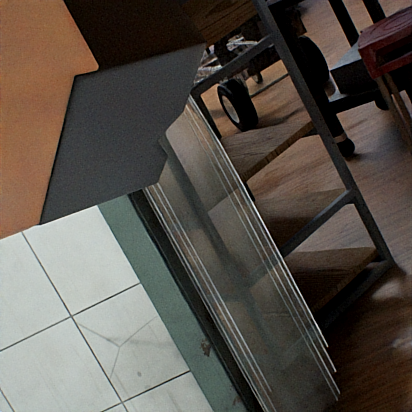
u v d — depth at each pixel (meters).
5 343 2.295
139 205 2.213
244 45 6.319
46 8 0.062
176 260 2.291
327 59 6.307
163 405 2.322
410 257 3.354
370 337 3.019
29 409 2.336
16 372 2.313
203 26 3.061
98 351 2.293
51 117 0.071
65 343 2.290
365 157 4.412
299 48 4.406
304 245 3.880
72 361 2.301
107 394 2.319
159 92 0.075
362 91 4.378
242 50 6.359
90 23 0.072
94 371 2.306
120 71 0.071
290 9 5.635
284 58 3.192
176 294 2.236
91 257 2.235
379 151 4.392
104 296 2.258
